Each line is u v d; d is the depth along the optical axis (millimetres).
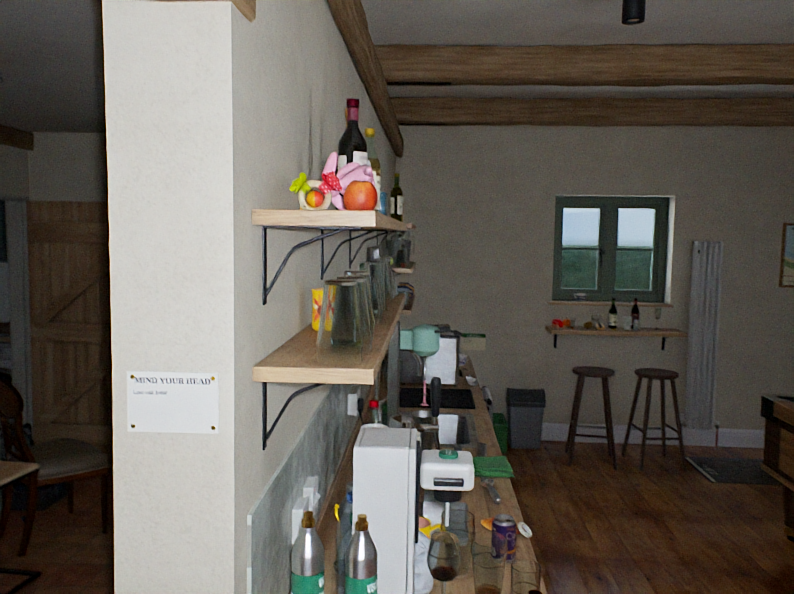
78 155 5243
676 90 4757
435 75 3669
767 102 4946
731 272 6031
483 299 6147
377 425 2369
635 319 5988
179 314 1143
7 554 3942
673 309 6080
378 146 4126
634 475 5352
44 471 3956
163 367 1152
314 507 1797
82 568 3781
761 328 6060
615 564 3905
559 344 6151
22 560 3872
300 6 1662
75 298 5212
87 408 5291
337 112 2330
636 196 6154
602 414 6186
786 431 4166
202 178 1122
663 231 6174
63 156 5249
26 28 2529
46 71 3210
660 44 3630
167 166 1123
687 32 3418
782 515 4655
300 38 1667
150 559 1181
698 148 5956
